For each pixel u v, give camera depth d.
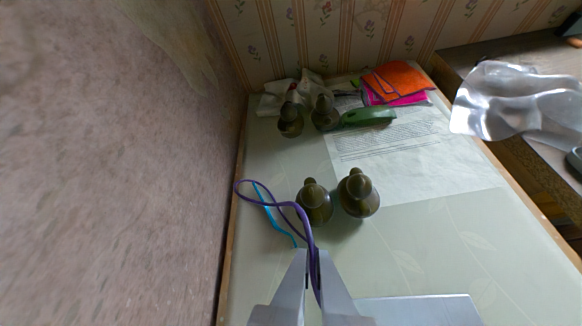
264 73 0.615
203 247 0.319
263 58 0.573
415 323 0.247
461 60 0.524
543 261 0.266
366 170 0.392
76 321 0.148
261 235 0.358
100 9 0.201
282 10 0.472
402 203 0.344
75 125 0.165
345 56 0.580
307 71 0.557
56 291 0.139
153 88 0.258
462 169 0.357
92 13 0.192
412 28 0.522
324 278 0.104
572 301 0.240
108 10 0.210
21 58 0.138
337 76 0.587
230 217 0.391
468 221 0.309
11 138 0.128
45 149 0.144
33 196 0.134
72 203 0.155
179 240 0.267
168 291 0.236
